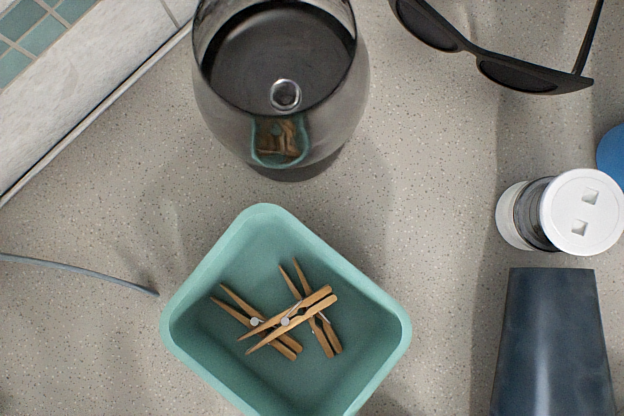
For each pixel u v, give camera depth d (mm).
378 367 373
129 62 418
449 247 432
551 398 355
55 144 433
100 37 361
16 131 375
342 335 426
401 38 437
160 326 372
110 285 432
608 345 429
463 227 432
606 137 417
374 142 435
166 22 411
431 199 433
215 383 370
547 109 435
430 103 435
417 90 436
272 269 428
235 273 428
